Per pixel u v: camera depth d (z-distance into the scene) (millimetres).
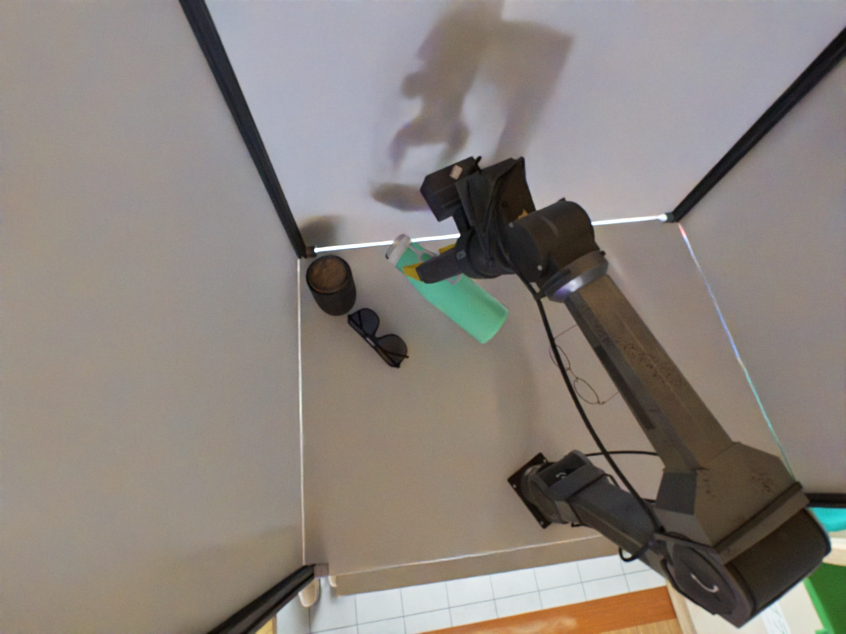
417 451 700
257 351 528
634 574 1322
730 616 273
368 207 753
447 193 443
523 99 576
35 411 194
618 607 1281
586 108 603
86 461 222
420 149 639
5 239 188
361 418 721
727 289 782
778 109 629
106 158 266
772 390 709
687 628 1232
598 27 493
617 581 1314
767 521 265
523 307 808
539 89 564
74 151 238
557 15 474
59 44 236
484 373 755
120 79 291
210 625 333
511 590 1302
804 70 587
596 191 789
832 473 624
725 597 267
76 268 230
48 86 224
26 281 197
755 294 723
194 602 313
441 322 794
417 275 540
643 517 401
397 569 632
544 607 1285
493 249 403
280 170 643
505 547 642
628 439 709
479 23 472
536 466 633
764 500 269
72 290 225
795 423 674
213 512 359
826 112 582
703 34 518
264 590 458
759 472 274
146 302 294
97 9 274
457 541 645
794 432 677
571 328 792
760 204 696
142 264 294
